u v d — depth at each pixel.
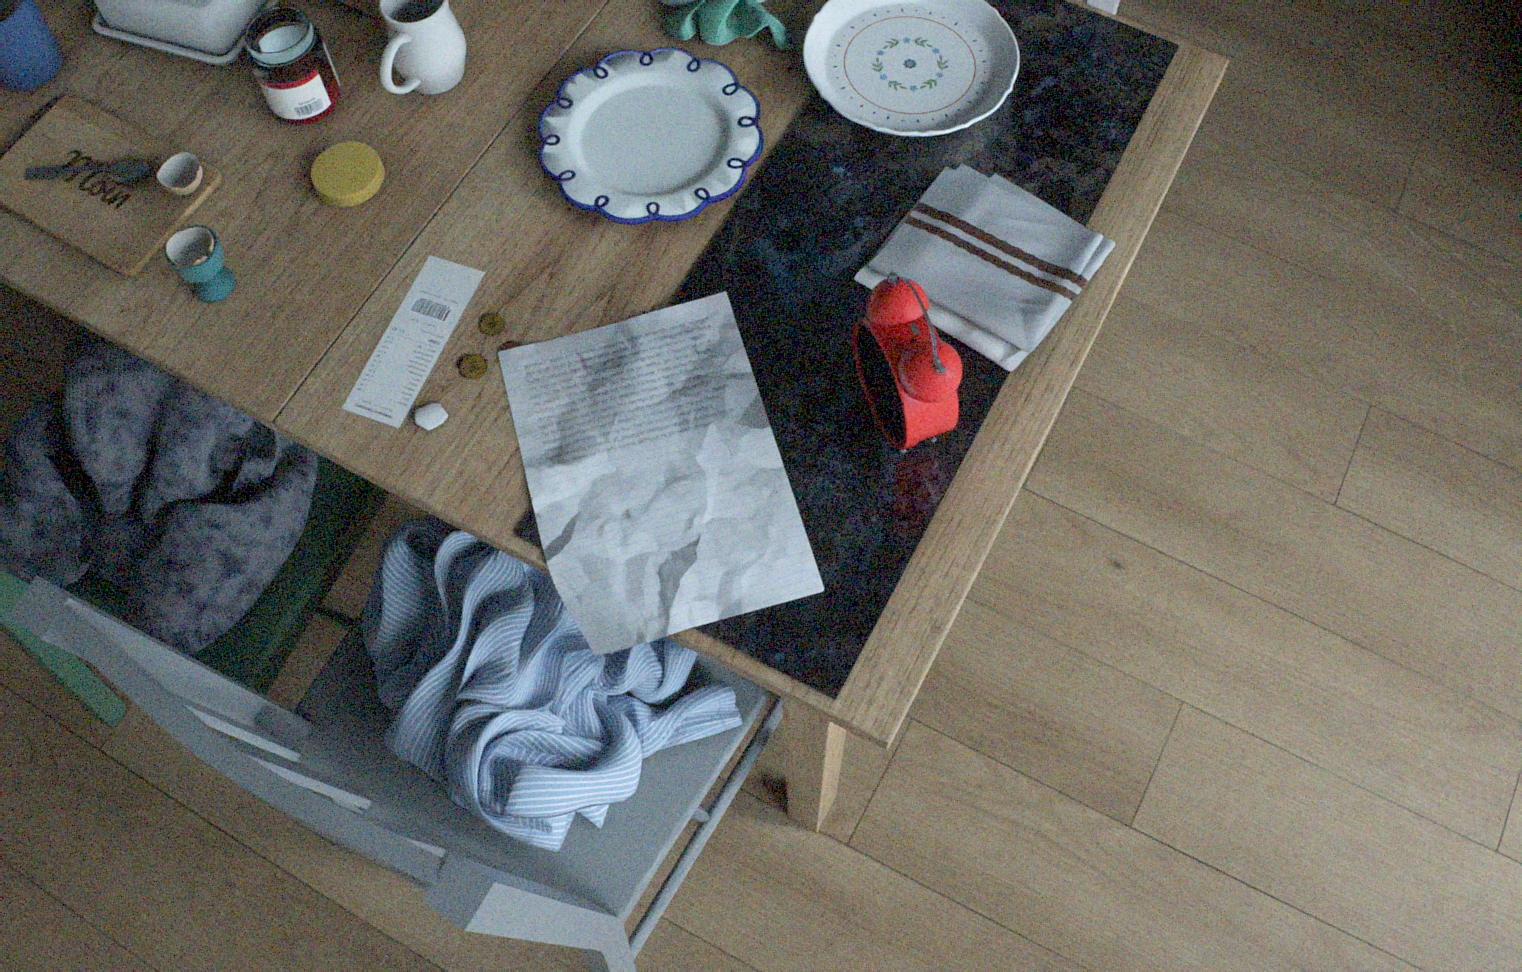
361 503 1.454
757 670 1.060
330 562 1.436
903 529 1.109
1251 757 1.783
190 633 1.335
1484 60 2.345
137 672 0.883
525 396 1.169
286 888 1.710
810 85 1.326
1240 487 1.962
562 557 1.099
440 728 1.244
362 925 1.689
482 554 1.309
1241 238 2.162
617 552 1.100
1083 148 1.287
